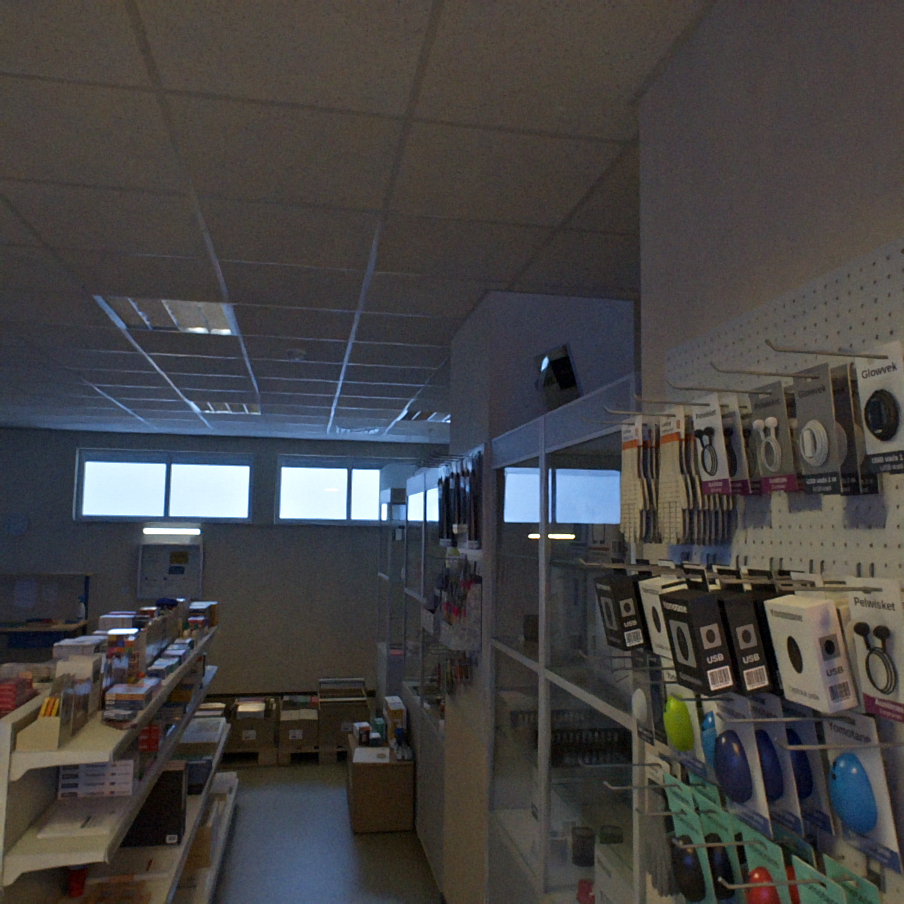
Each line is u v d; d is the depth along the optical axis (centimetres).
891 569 99.8
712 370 145.5
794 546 119.6
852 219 111.9
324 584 896.6
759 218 135.2
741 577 108.2
